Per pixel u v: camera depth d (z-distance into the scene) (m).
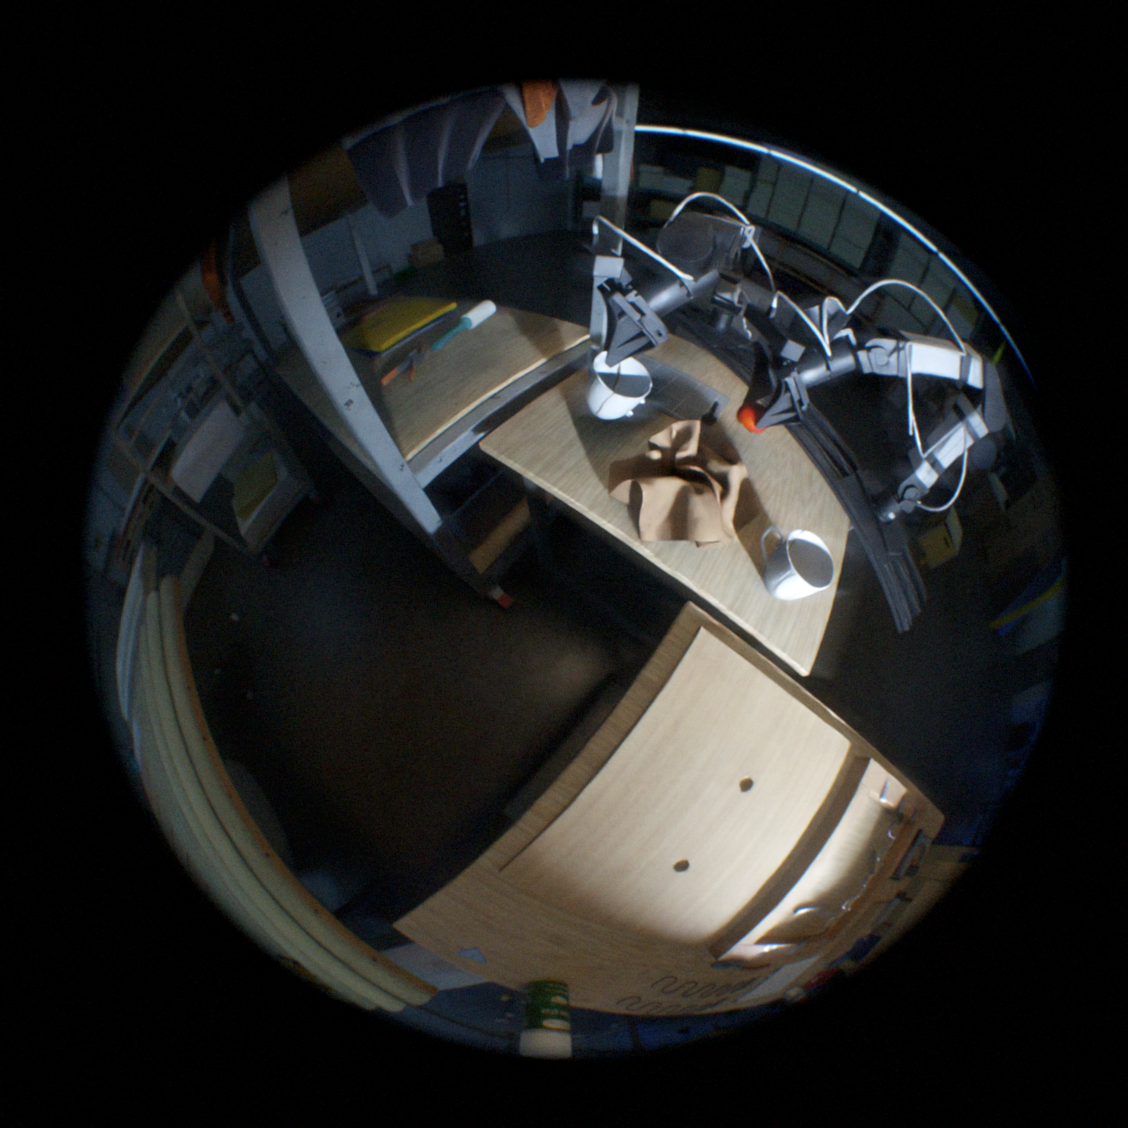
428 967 0.348
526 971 0.156
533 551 1.277
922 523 1.528
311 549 1.247
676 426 0.407
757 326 0.272
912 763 0.827
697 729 0.316
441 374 0.554
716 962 0.142
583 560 1.269
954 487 1.590
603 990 0.129
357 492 1.375
